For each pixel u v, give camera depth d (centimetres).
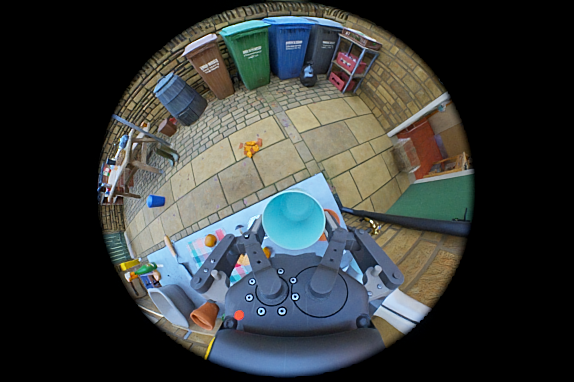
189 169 127.1
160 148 96.4
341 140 129.5
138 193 124.0
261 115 133.9
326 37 66.6
